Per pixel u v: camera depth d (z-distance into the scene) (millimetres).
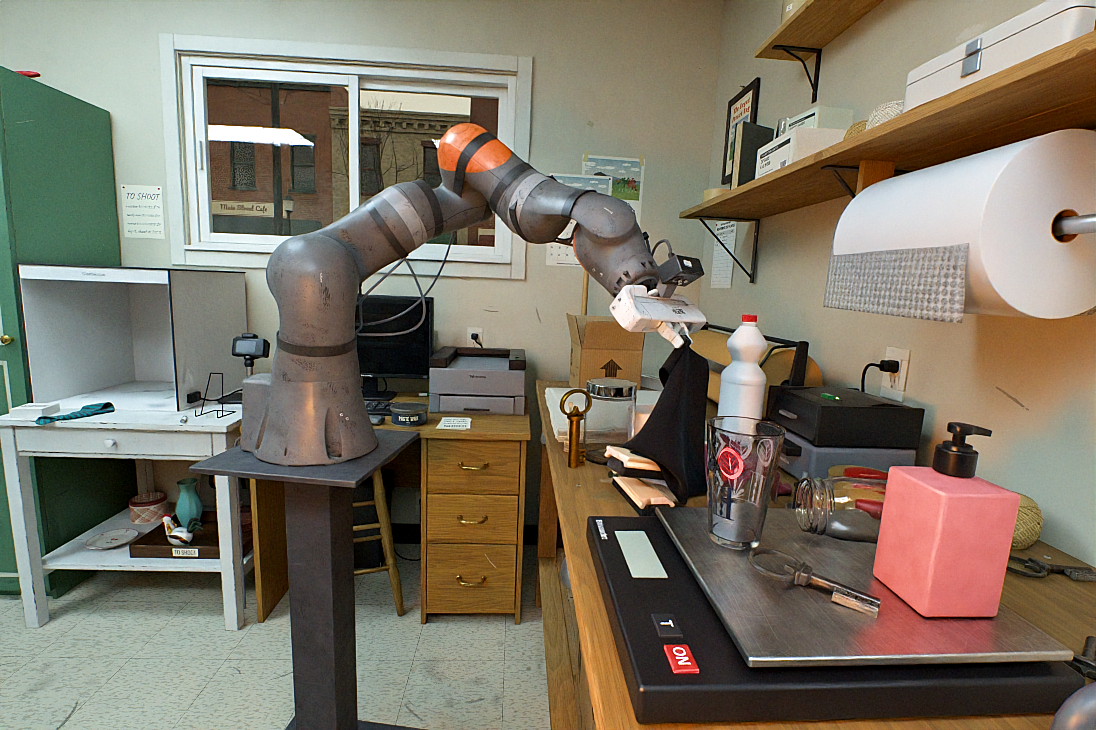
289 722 1453
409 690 1591
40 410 1667
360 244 1078
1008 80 602
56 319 1858
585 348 1692
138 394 2023
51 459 1895
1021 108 674
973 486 480
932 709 432
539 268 2331
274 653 1718
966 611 486
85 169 2001
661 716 416
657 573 581
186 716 1452
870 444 953
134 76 2106
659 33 2205
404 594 2082
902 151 900
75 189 1959
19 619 1809
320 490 1064
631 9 2184
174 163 2155
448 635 1851
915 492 502
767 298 1739
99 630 1779
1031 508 747
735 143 1528
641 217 2323
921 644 449
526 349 2385
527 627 1915
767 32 1792
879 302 889
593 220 931
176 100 2119
